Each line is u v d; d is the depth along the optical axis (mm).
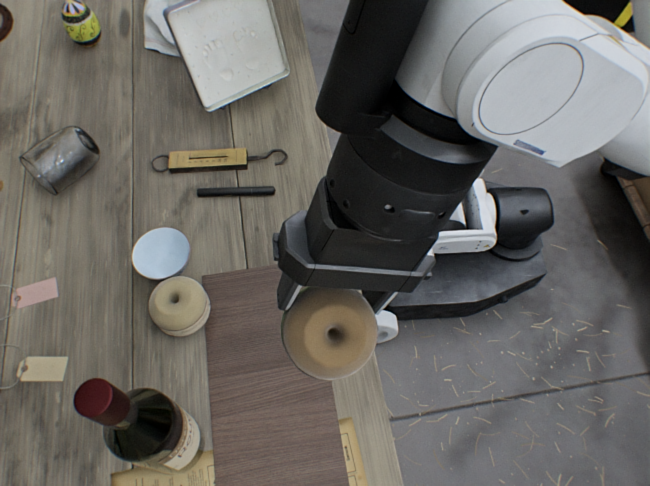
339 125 276
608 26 289
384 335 1571
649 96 301
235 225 841
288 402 712
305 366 419
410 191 294
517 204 1449
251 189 855
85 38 987
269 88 977
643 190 1652
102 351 747
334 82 263
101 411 418
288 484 665
